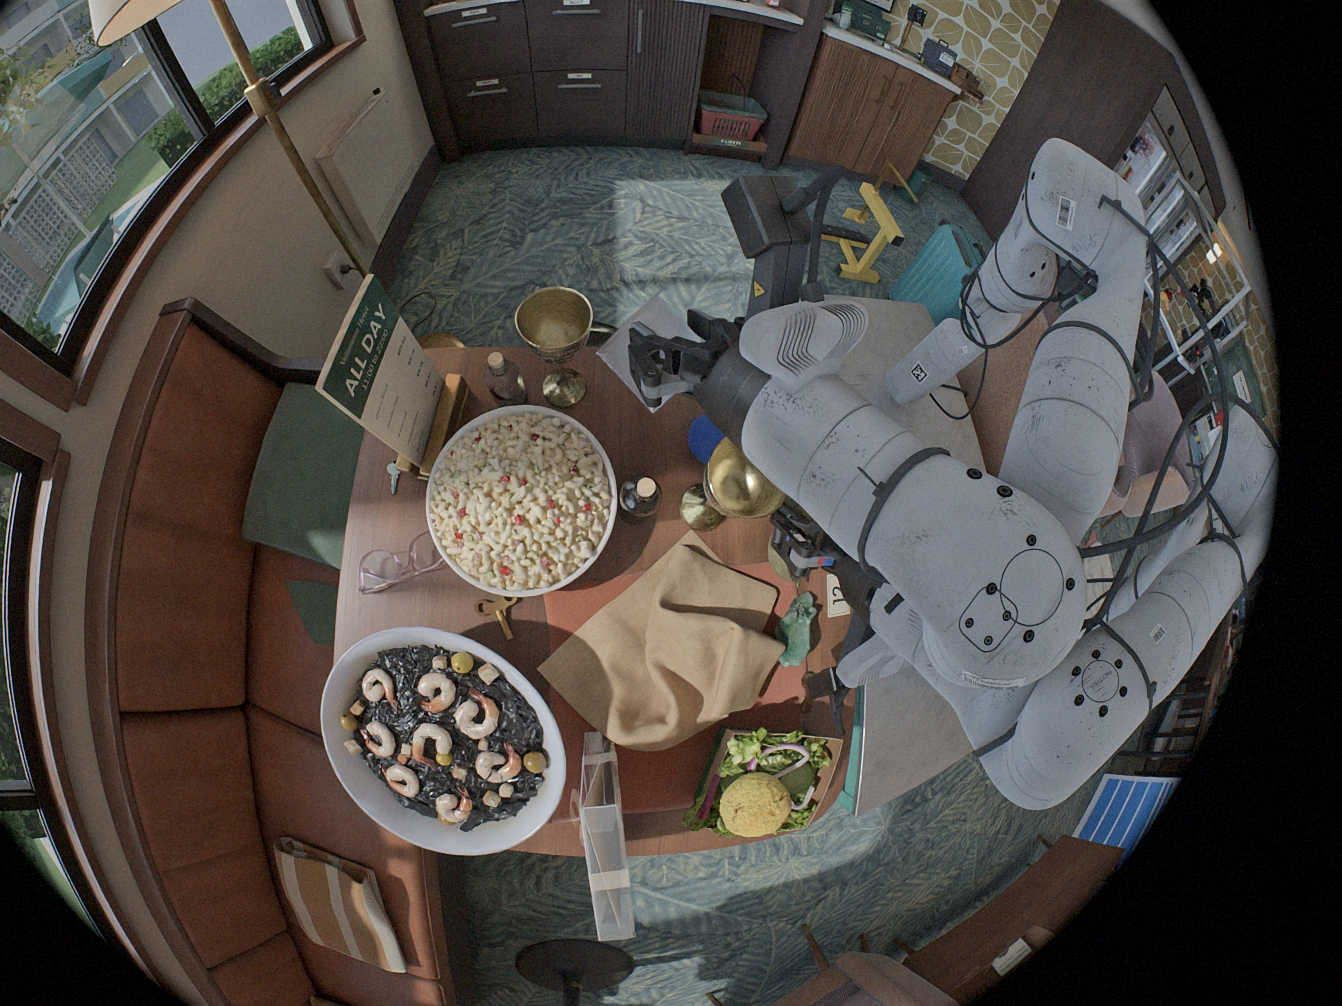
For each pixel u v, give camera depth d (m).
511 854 0.705
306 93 0.793
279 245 0.879
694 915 0.549
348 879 0.336
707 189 1.722
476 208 1.711
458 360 0.499
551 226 1.626
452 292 1.498
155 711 0.303
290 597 0.642
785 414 0.191
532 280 1.500
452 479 0.373
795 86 1.316
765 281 0.194
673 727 0.285
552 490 0.358
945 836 0.467
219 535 0.575
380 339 0.307
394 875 0.387
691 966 0.405
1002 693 0.098
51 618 0.186
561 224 1.629
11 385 0.165
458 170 1.870
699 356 0.277
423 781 0.258
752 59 1.564
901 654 0.175
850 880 0.503
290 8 0.691
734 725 0.315
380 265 1.457
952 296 0.925
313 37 0.821
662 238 1.575
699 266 1.505
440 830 0.237
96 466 0.364
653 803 0.283
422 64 1.331
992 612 0.072
